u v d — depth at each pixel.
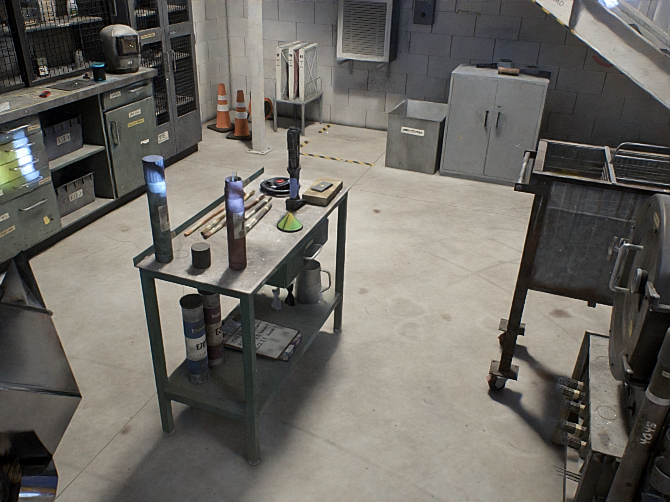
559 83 5.470
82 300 3.269
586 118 5.520
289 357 2.486
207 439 2.406
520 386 2.751
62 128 3.780
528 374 2.828
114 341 2.955
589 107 5.470
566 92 5.483
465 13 5.490
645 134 5.403
